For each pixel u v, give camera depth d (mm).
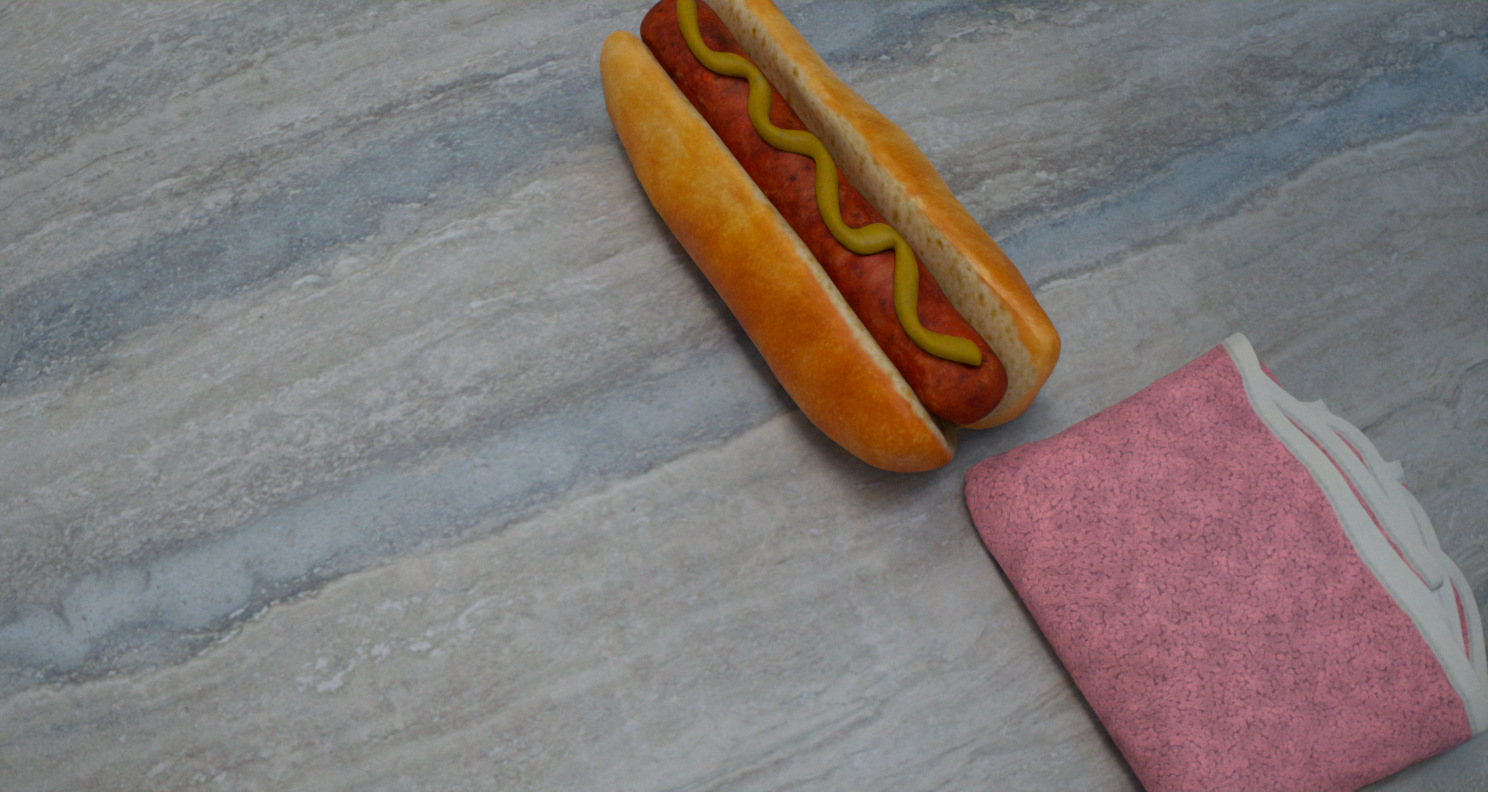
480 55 420
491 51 421
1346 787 289
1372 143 407
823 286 331
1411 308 378
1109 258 386
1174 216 393
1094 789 316
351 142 405
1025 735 323
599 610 339
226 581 341
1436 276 384
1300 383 367
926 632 336
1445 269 385
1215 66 420
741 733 324
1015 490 332
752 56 373
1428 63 425
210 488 353
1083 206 394
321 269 385
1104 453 329
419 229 391
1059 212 393
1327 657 294
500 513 351
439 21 427
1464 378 367
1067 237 389
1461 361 370
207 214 394
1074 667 317
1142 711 300
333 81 416
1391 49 427
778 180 348
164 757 319
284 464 357
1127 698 303
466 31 425
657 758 321
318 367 370
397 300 380
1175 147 405
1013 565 329
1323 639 297
